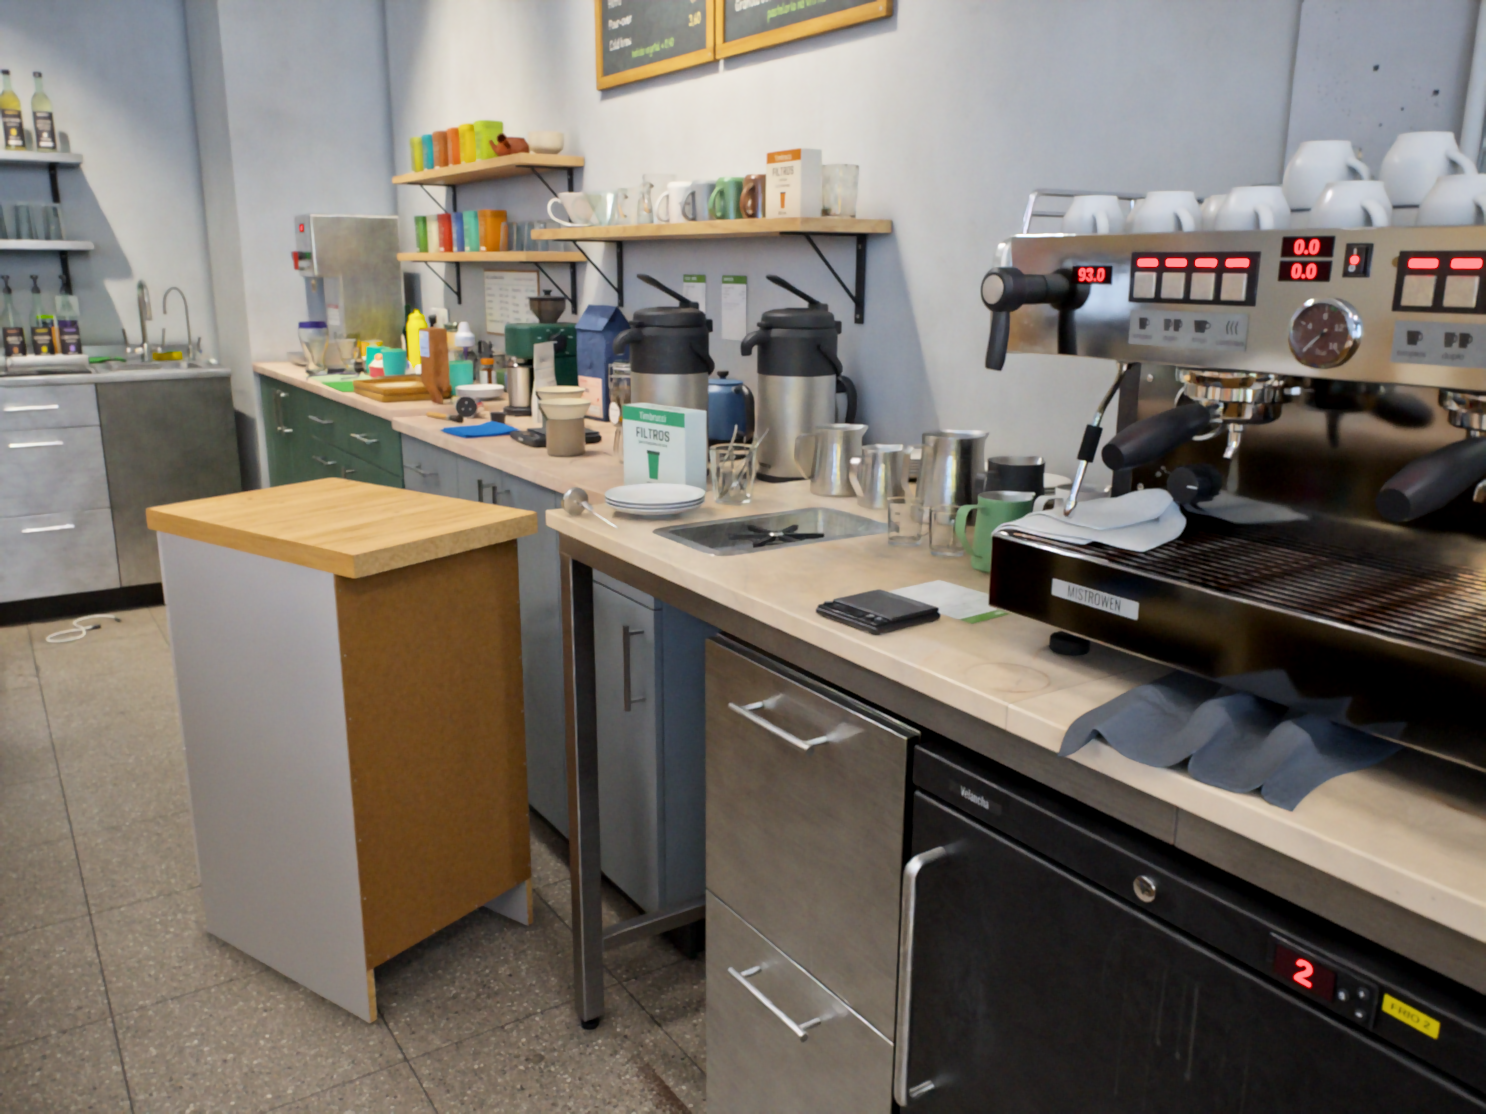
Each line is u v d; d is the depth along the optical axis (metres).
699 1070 1.943
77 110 4.606
